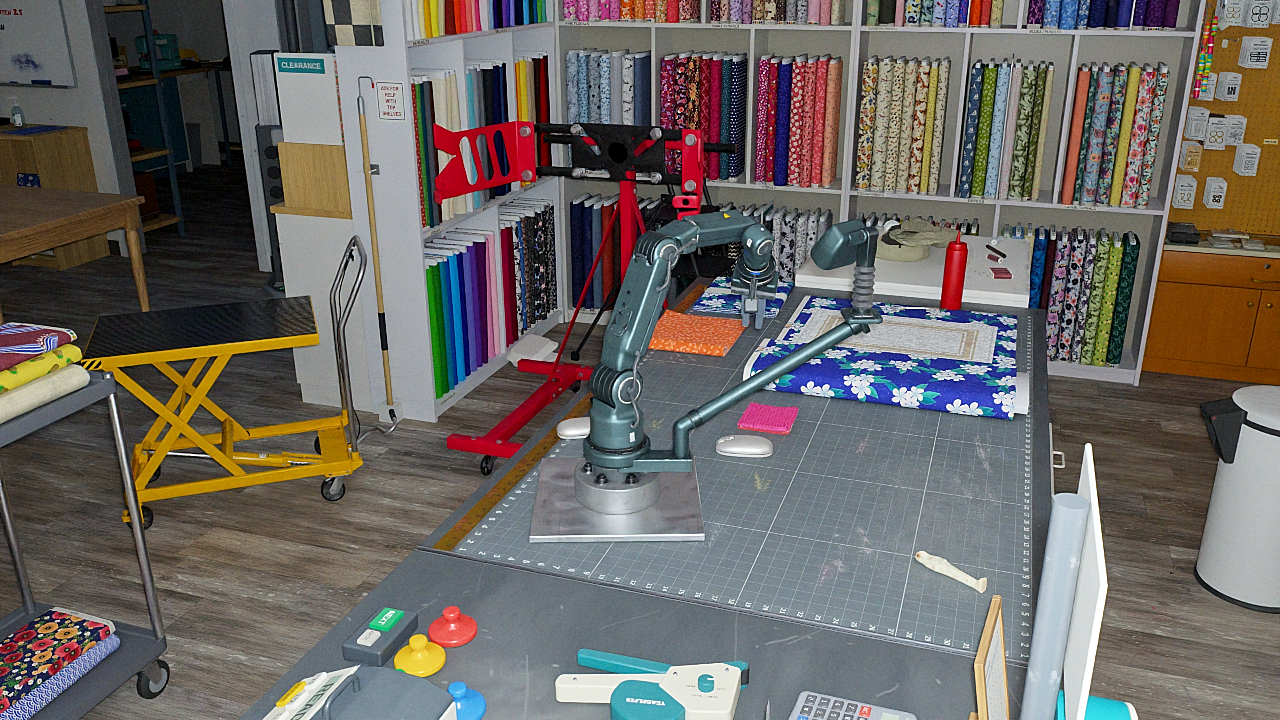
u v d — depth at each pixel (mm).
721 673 1332
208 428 4315
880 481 1889
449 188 3710
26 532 3539
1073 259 4611
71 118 6570
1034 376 2356
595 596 1553
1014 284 2909
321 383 4500
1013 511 1785
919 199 5026
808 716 1287
